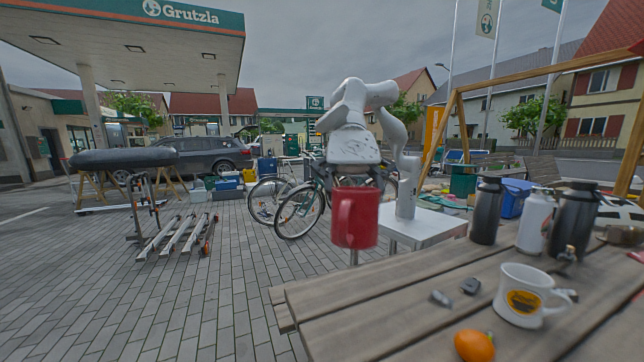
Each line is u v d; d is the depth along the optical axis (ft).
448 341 1.424
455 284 1.995
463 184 13.000
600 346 1.339
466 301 1.777
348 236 1.063
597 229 3.061
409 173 3.348
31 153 24.259
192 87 36.182
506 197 9.443
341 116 1.423
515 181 10.497
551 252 2.367
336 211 1.113
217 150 21.639
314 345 1.429
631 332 1.426
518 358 1.290
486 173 13.886
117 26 16.906
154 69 26.928
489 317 1.605
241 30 19.231
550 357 1.287
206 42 20.283
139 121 26.993
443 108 21.795
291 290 1.984
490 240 2.673
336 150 1.337
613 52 7.164
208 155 21.354
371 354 1.355
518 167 17.407
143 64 25.118
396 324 1.577
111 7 15.705
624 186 6.351
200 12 17.817
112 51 21.330
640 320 1.517
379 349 1.387
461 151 19.674
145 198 7.659
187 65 26.030
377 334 1.499
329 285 2.043
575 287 1.887
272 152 35.033
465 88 11.929
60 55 21.697
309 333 1.523
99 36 18.313
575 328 1.477
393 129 2.879
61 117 29.493
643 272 2.056
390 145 3.134
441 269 2.237
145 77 29.938
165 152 13.552
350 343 1.437
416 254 2.552
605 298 1.742
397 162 3.406
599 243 2.655
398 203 3.603
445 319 1.605
